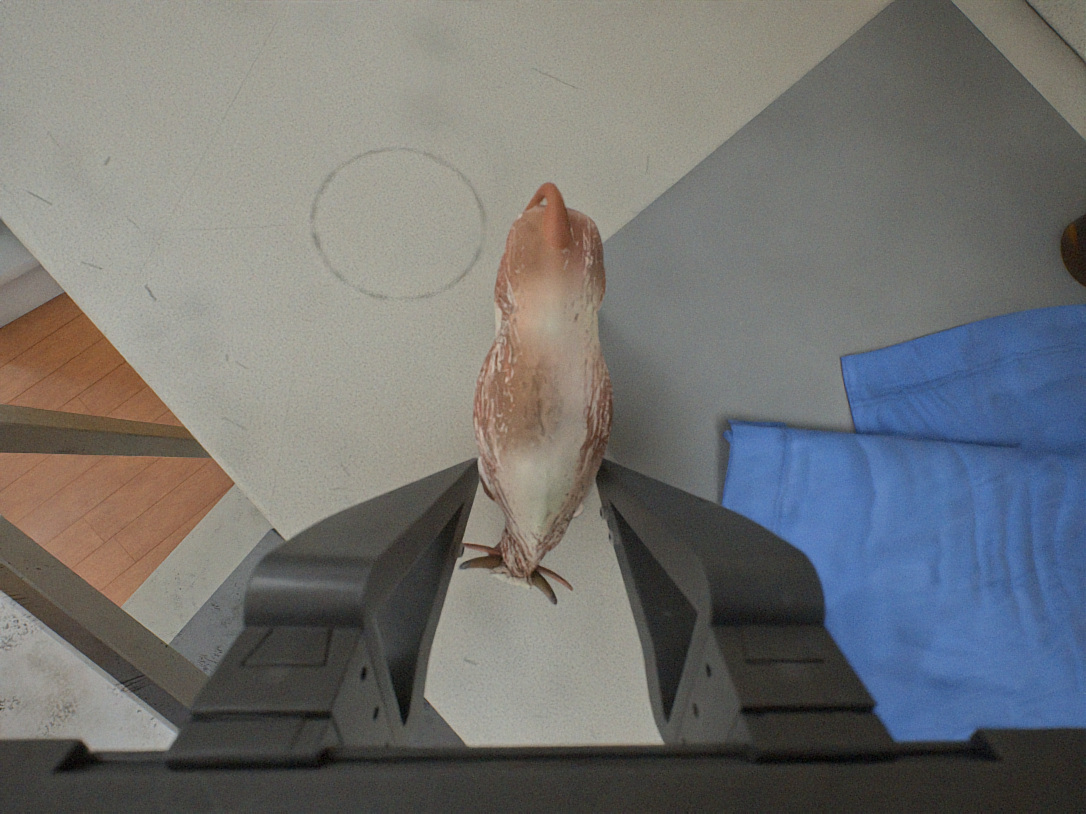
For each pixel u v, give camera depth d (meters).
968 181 0.231
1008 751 0.054
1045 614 0.191
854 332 0.209
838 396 0.203
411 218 0.192
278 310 0.179
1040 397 0.215
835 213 0.218
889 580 0.187
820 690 0.059
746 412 0.196
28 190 0.174
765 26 0.232
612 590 0.180
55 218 0.173
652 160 0.212
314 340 0.179
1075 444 0.206
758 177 0.215
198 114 0.187
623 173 0.209
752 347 0.201
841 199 0.219
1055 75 0.254
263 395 0.174
